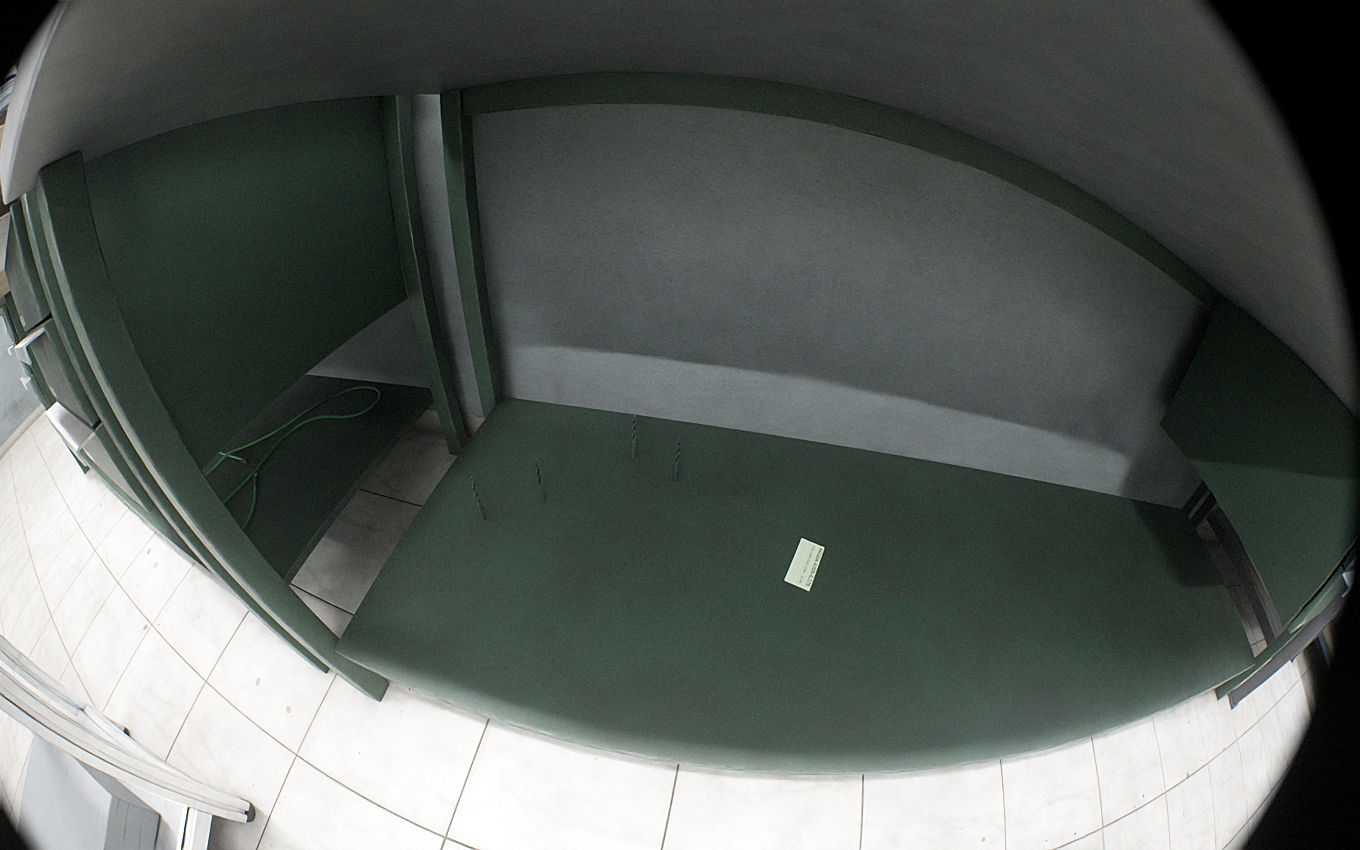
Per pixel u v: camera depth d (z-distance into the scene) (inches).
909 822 16.28
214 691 19.17
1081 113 5.11
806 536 25.73
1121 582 19.90
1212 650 11.38
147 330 10.58
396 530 33.54
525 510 26.90
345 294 23.73
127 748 9.56
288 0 3.28
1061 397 26.11
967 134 15.88
